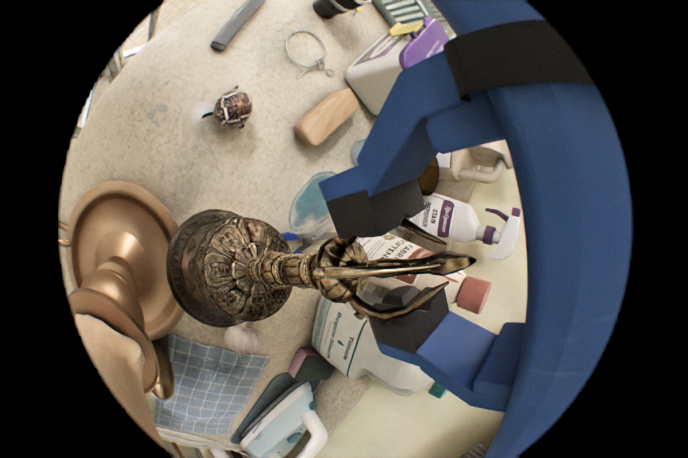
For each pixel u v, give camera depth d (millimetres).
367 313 63
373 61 275
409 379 269
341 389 439
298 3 231
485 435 229
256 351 275
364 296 401
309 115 276
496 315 368
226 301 108
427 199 434
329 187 54
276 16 221
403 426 336
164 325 197
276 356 367
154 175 193
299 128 276
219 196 257
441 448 260
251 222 127
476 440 232
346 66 327
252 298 116
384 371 289
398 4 354
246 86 239
